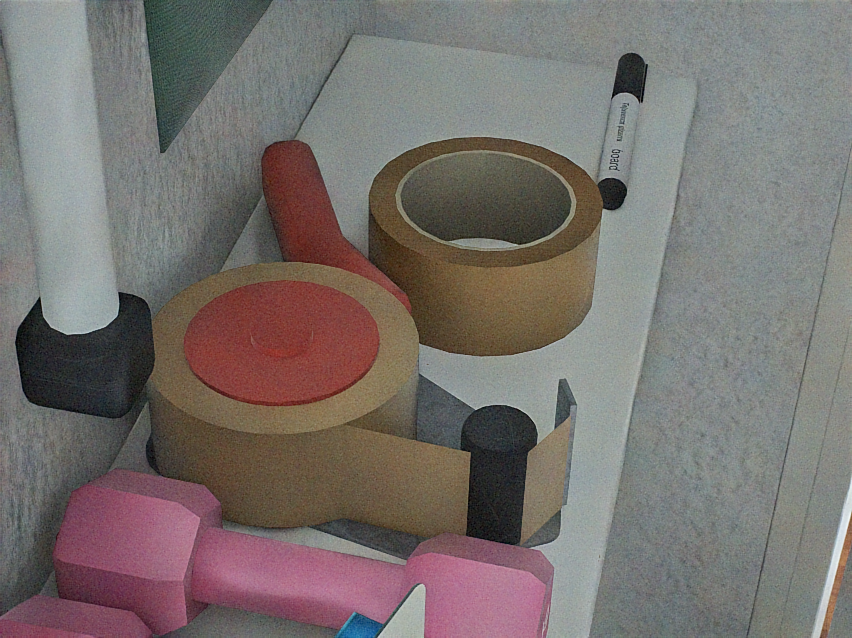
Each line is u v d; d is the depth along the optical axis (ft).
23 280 1.823
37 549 1.989
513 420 2.005
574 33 3.254
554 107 2.937
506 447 1.967
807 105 3.233
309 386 2.046
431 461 1.995
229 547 1.903
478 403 2.300
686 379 3.702
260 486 2.039
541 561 1.878
